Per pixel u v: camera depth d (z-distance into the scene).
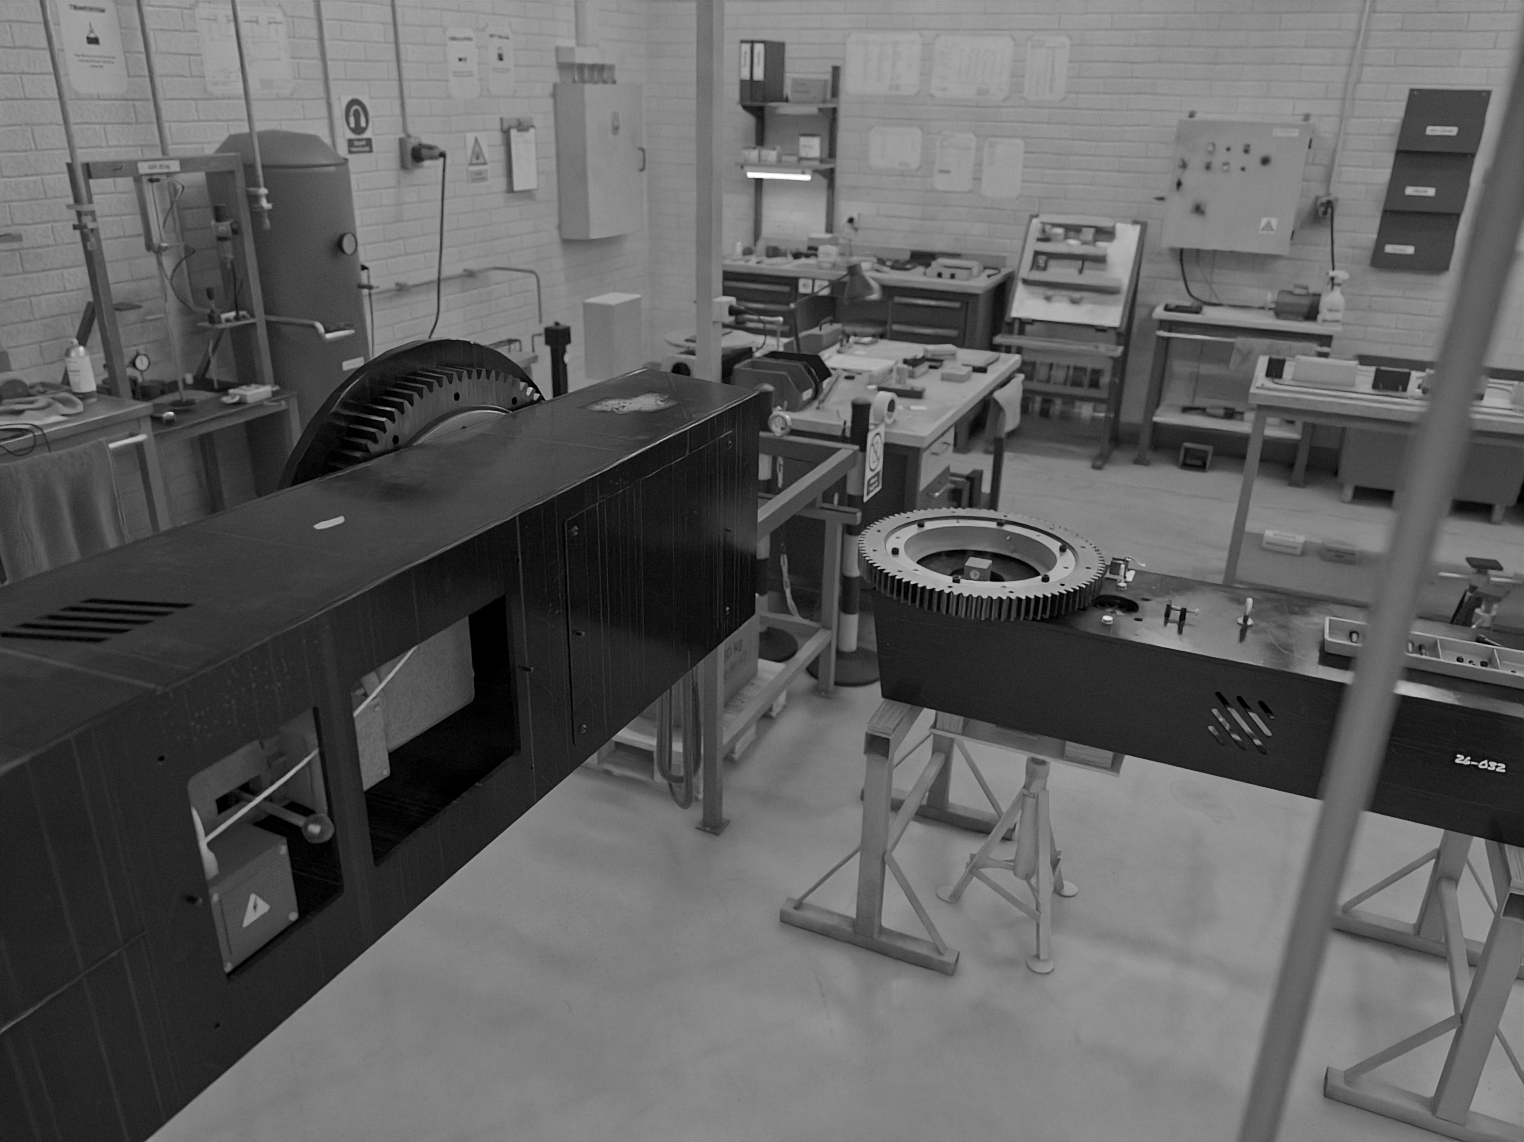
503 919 2.721
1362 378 4.189
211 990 0.989
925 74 6.296
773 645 3.985
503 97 5.810
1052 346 5.881
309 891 1.241
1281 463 6.189
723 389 1.782
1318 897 0.472
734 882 2.863
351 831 1.113
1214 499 5.620
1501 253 0.367
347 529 1.205
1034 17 5.973
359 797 1.115
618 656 1.523
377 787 1.424
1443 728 2.057
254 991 1.036
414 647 1.180
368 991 2.499
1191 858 2.989
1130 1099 2.272
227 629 0.984
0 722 0.837
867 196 6.662
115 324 3.609
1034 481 5.824
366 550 1.153
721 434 1.682
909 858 2.966
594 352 3.986
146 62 3.987
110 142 3.969
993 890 2.854
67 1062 0.871
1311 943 0.481
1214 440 6.322
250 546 1.156
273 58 4.513
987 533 2.671
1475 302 0.375
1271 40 5.574
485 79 5.663
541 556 1.320
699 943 2.659
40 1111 0.858
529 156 6.022
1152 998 2.526
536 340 6.444
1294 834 3.094
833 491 3.958
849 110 6.535
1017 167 6.262
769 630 4.024
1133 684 2.274
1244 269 5.969
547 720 1.397
